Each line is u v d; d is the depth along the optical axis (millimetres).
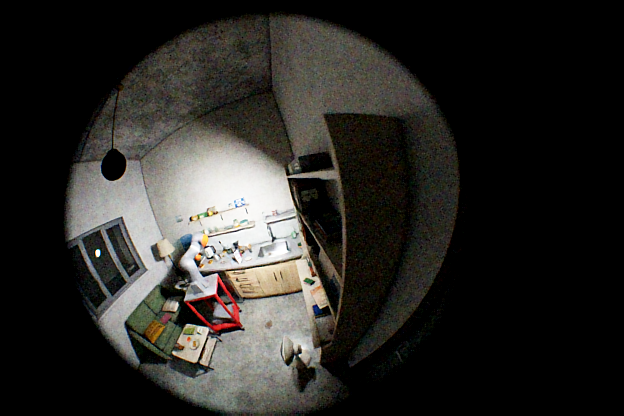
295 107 926
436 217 136
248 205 1943
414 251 220
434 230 144
